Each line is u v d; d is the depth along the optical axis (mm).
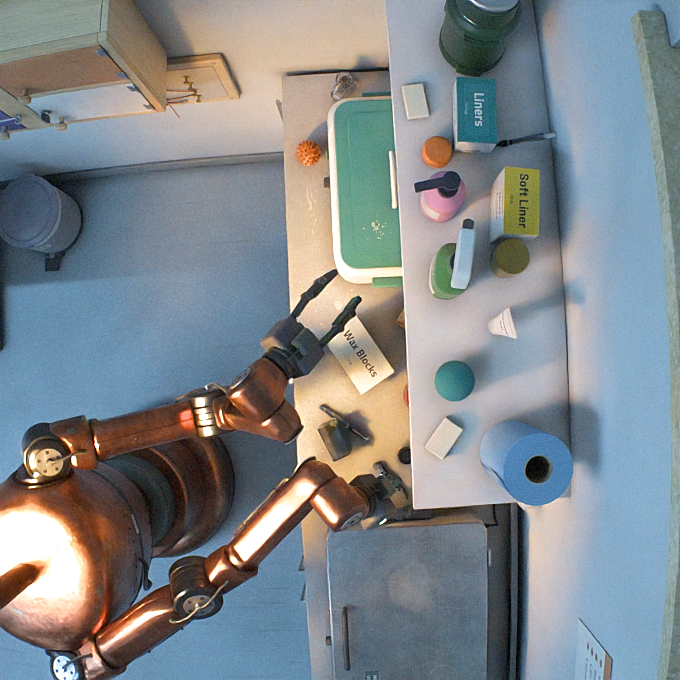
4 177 2606
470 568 1644
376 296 1826
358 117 1623
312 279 1830
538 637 1584
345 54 1749
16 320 2737
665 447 874
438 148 1310
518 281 1340
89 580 1428
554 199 1341
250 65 1784
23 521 1421
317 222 1831
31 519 1423
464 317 1342
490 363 1340
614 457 1080
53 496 1446
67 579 1423
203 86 1847
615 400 1073
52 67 1289
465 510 1760
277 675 2698
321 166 1833
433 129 1347
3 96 1396
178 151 2527
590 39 1040
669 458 861
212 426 1587
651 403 923
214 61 1687
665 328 866
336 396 1826
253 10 1465
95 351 2728
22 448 1488
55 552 1423
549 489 1107
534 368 1338
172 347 2721
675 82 751
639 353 964
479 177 1344
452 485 1339
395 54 1350
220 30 1554
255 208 2720
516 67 1345
